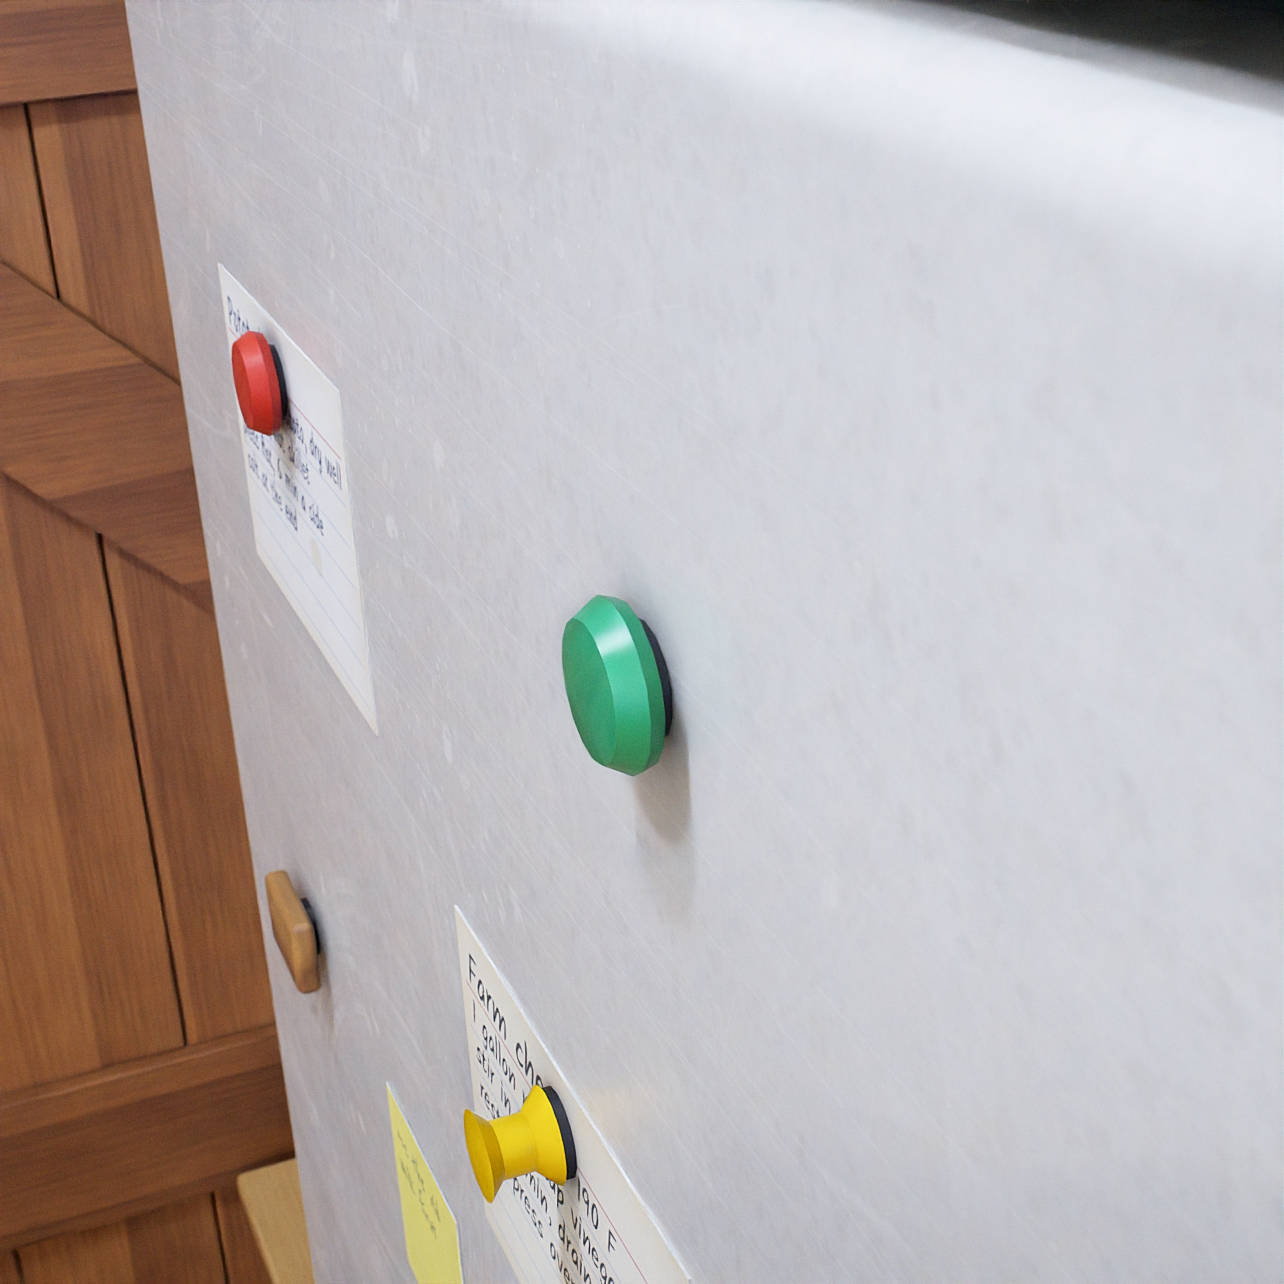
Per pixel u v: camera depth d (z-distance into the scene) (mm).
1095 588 217
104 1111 1549
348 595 580
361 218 481
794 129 261
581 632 348
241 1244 1663
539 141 353
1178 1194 226
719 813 337
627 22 309
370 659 573
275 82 537
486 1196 471
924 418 244
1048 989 244
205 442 776
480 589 449
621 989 410
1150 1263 235
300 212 541
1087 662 221
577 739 403
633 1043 410
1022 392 222
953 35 239
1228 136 190
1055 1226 255
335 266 516
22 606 1393
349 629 589
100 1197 1576
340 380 537
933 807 263
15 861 1462
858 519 266
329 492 576
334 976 747
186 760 1482
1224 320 187
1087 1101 241
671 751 353
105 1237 1611
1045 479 222
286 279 575
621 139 317
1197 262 190
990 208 221
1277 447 184
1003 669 239
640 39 305
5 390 1320
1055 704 229
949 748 256
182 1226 1634
